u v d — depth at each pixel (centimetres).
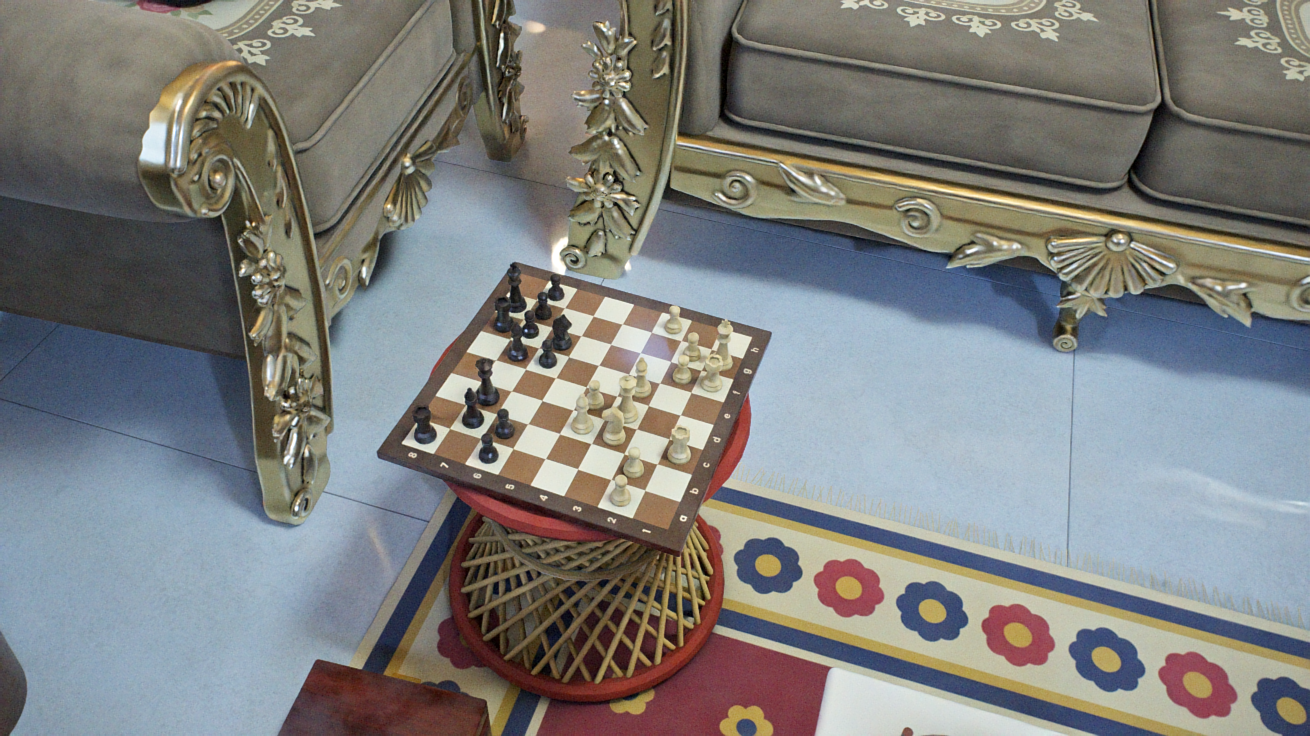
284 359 131.7
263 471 140.9
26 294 146.2
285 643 134.7
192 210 108.1
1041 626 139.8
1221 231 153.0
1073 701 132.4
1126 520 153.3
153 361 168.6
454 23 177.0
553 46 243.1
